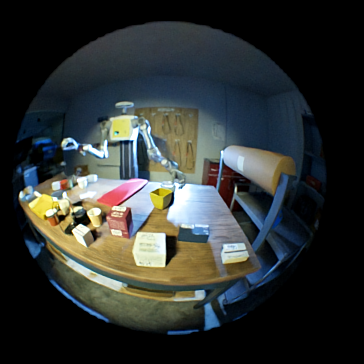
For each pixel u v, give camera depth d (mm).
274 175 276
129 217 415
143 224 492
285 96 996
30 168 1027
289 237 333
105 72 1342
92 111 2102
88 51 490
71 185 756
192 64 1311
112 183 934
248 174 457
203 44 701
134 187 804
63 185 681
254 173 398
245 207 708
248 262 264
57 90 1128
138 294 547
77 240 320
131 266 279
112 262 278
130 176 1538
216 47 698
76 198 625
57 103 1573
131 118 1158
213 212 596
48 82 533
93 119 2164
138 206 634
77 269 587
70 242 295
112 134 1210
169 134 2185
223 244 373
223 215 564
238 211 2132
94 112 2111
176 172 795
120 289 557
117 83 1884
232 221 508
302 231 308
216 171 1888
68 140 580
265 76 888
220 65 1158
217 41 544
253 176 412
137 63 1274
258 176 370
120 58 1017
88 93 1942
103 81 1688
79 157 2465
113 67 1246
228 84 1745
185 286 304
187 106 2011
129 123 1169
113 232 388
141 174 2481
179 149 2216
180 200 724
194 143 2202
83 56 555
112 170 2502
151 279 244
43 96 880
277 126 1614
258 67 753
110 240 371
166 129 2160
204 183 2142
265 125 1920
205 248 365
